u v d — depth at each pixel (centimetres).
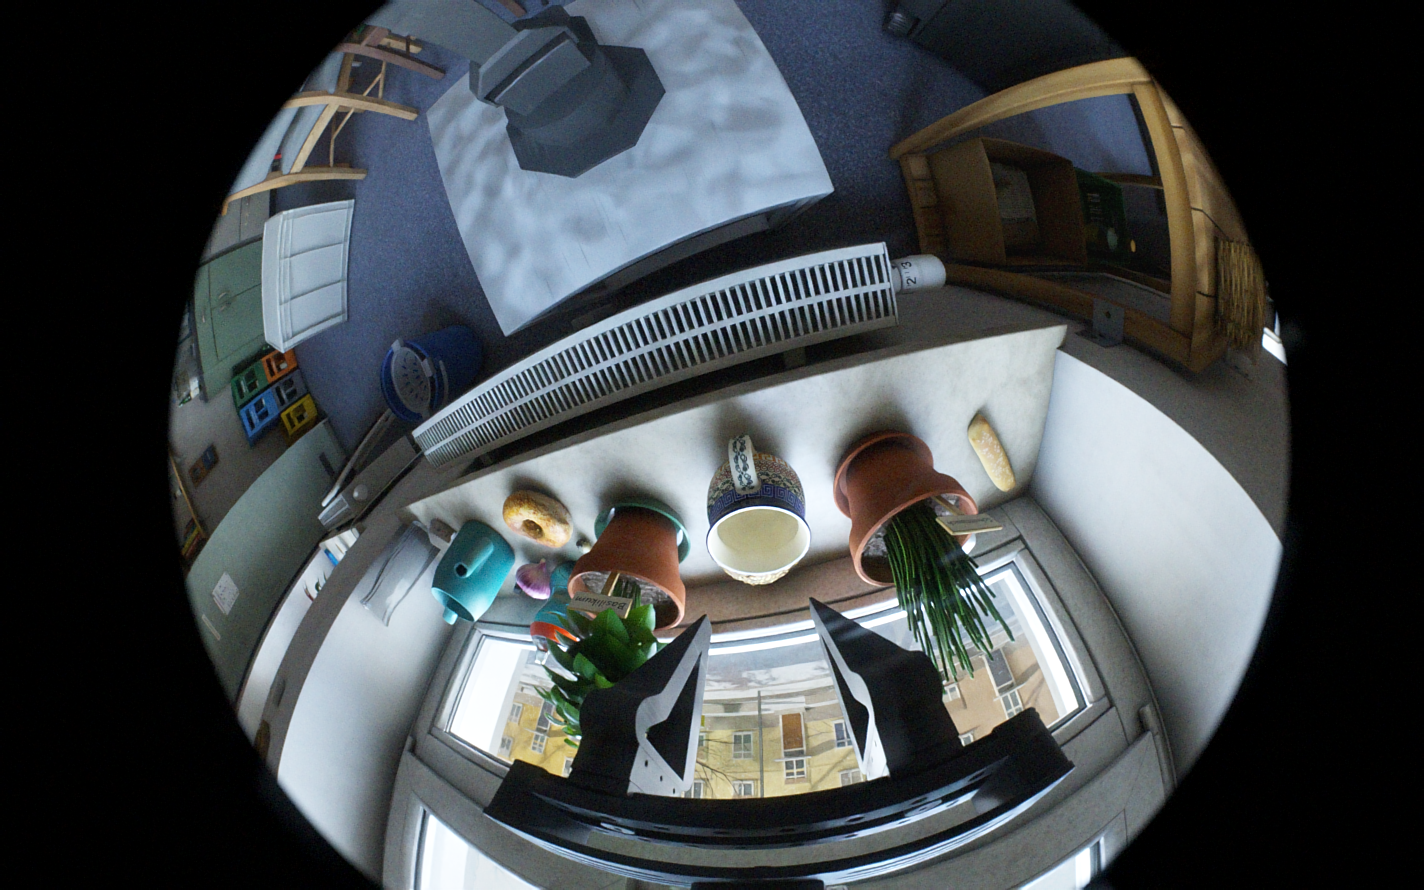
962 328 36.1
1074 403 23.4
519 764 5.0
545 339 86.6
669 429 31.0
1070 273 57.1
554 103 16.6
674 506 36.2
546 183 27.4
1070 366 22.7
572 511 37.1
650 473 33.8
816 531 38.2
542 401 38.6
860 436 31.1
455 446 42.6
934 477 22.2
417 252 64.6
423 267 68.1
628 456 32.7
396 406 70.8
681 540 38.4
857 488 28.3
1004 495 35.8
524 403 39.0
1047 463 30.4
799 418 30.2
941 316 42.4
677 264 76.8
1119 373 16.4
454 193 25.3
